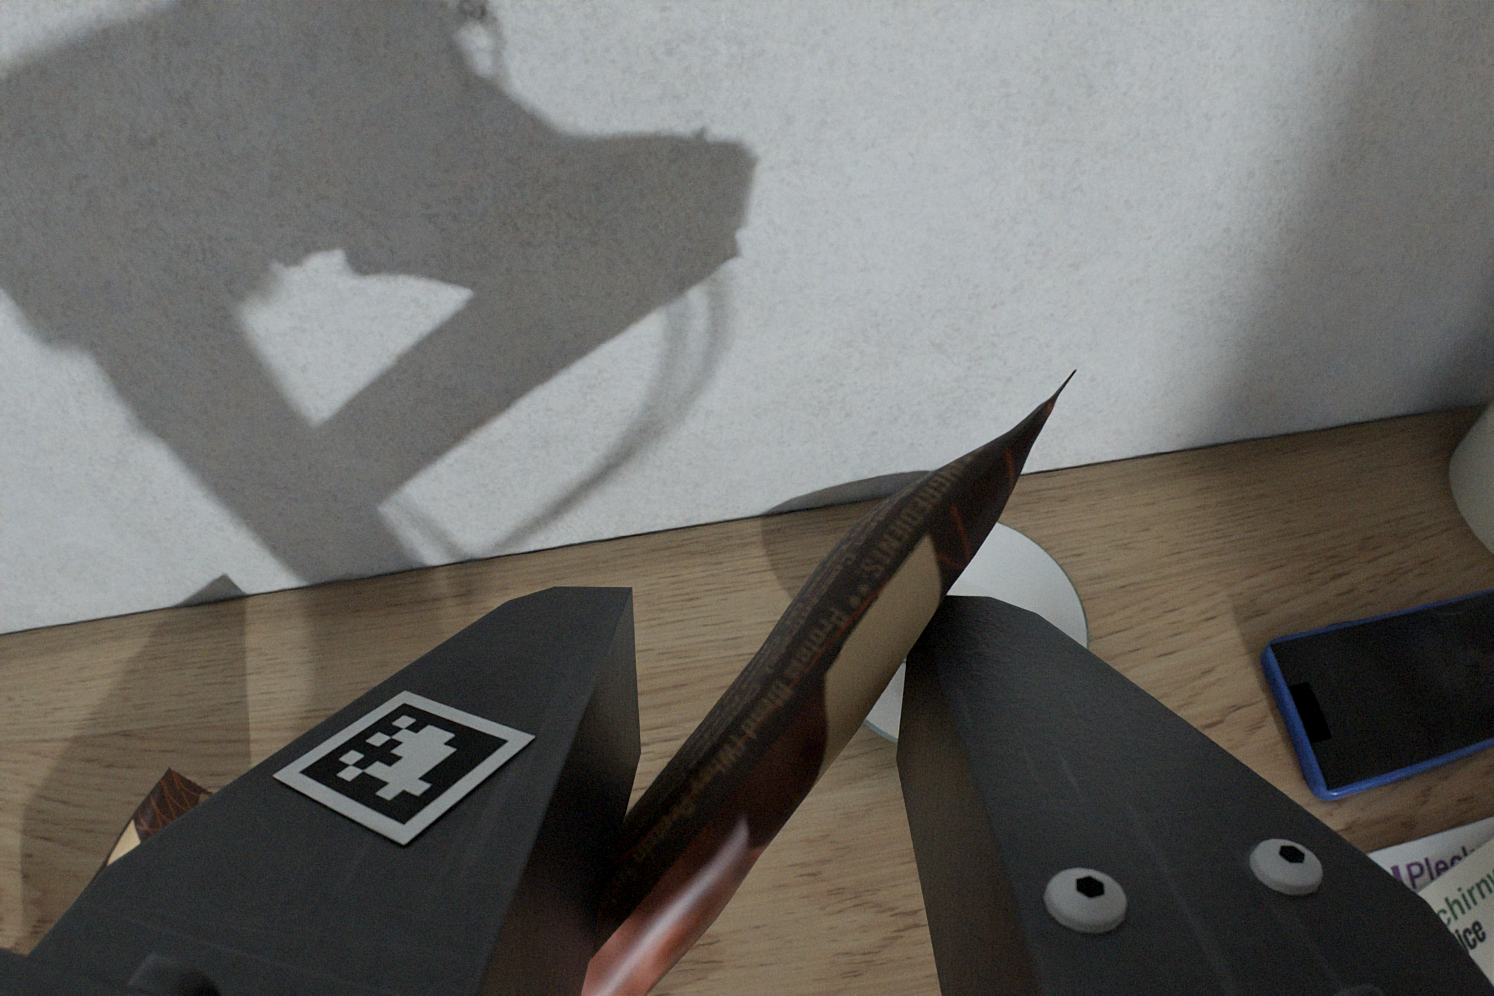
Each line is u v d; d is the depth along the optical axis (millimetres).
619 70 213
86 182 201
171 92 188
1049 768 69
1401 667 303
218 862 54
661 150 236
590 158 234
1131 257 291
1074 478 386
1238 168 261
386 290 259
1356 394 377
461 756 69
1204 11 213
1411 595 332
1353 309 326
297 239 236
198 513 328
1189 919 51
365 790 63
